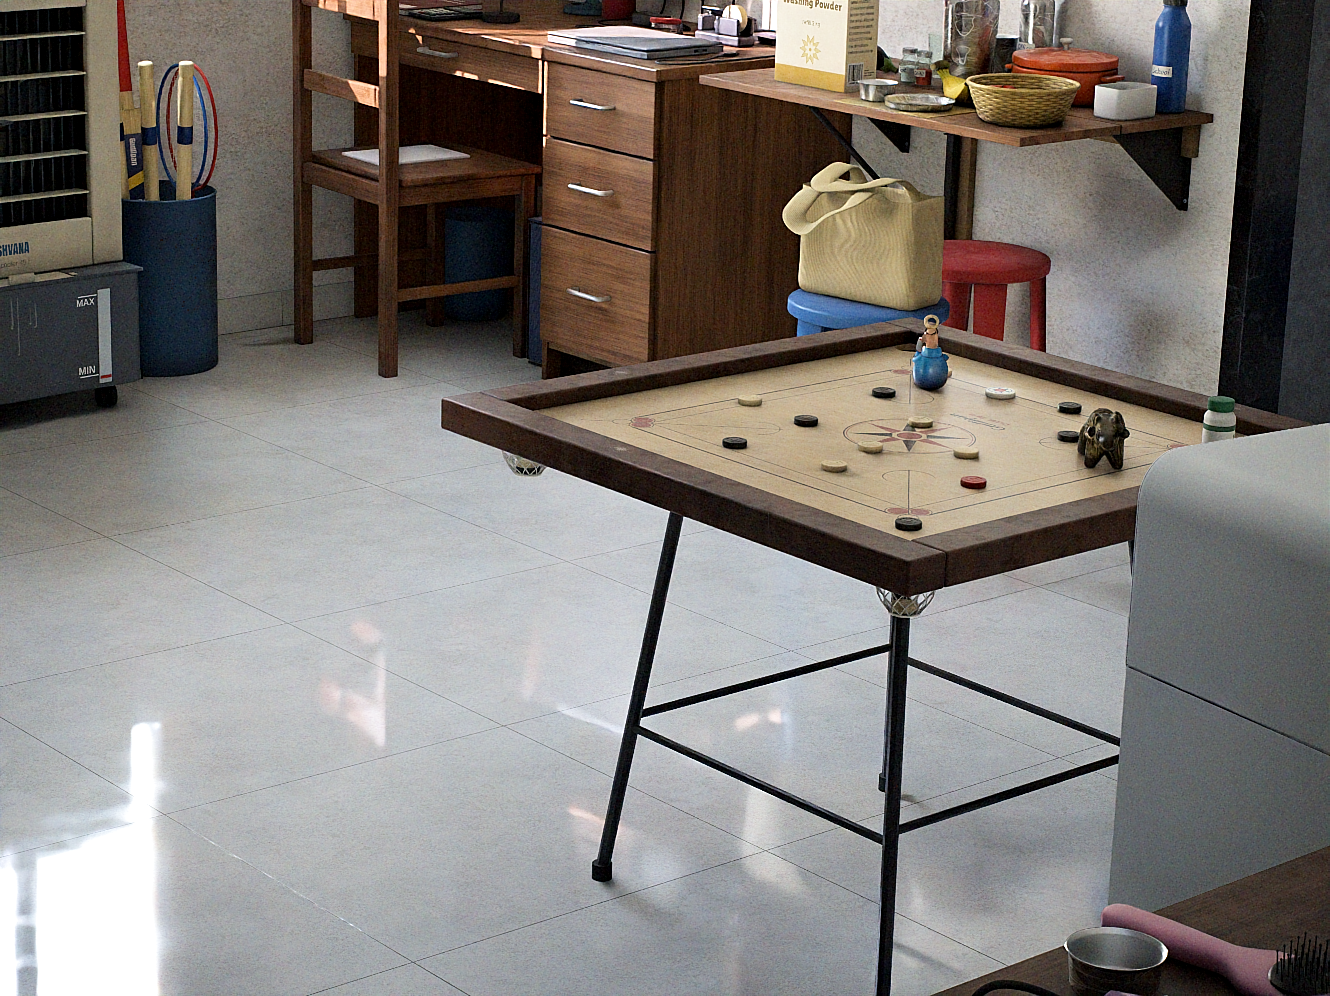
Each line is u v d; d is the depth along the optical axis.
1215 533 2.956
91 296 6.143
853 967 3.751
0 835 4.079
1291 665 2.890
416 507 5.654
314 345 6.899
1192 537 2.985
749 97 6.319
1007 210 6.224
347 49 7.027
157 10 6.670
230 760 4.372
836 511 3.453
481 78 6.613
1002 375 4.118
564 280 6.500
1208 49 5.747
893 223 5.339
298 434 6.139
